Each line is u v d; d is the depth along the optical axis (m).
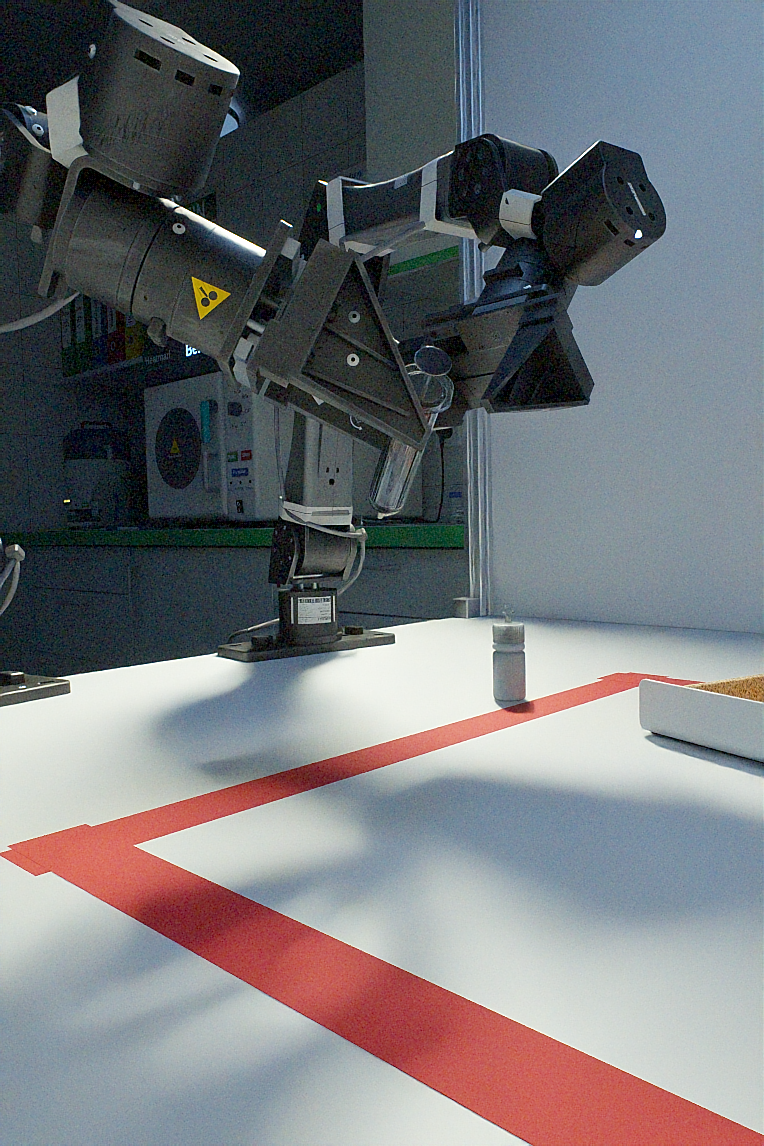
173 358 2.169
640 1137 0.197
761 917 0.303
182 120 0.402
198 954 0.286
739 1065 0.223
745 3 0.975
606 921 0.303
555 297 0.553
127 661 2.381
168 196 0.438
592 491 1.142
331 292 0.410
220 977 0.272
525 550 1.219
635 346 1.089
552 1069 0.222
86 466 3.105
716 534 1.033
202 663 0.885
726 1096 0.211
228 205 2.933
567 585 1.176
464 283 1.228
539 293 0.573
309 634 0.934
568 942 0.289
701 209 1.022
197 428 2.111
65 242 0.432
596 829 0.392
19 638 2.854
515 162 0.649
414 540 1.597
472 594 1.255
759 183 0.976
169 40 0.397
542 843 0.377
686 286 1.040
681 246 1.041
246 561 1.986
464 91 1.216
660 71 1.046
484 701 0.670
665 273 1.057
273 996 0.260
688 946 0.284
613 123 1.092
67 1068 0.228
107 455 3.046
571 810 0.418
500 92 1.204
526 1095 0.212
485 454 1.243
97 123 0.405
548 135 1.156
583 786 0.454
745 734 0.484
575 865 0.352
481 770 0.487
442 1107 0.209
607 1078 0.218
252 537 1.930
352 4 3.233
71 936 0.301
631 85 1.073
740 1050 0.229
